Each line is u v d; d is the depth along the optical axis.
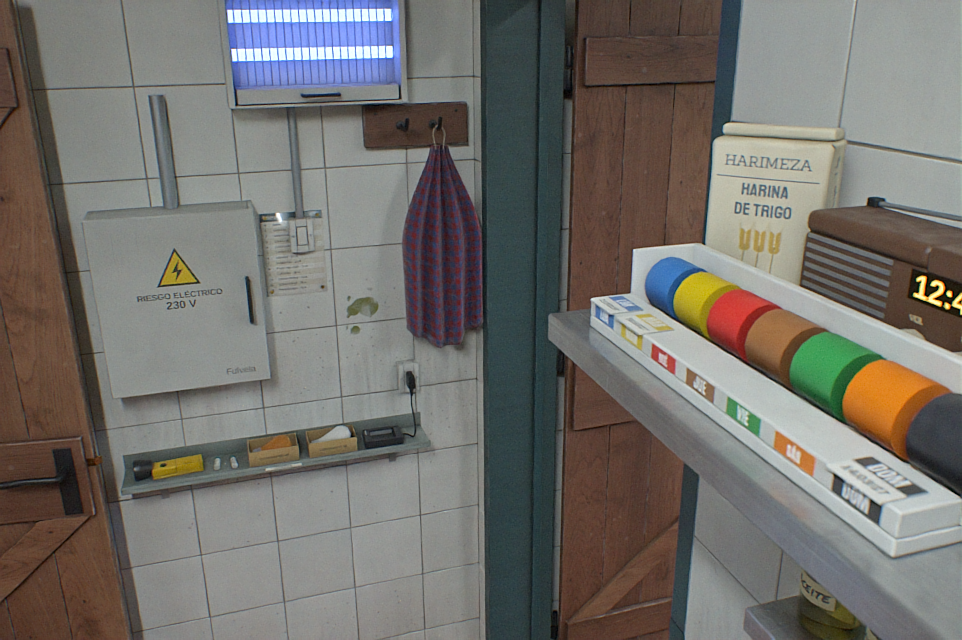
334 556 2.328
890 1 0.770
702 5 1.993
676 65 2.003
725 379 0.620
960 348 0.600
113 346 1.851
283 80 1.875
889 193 0.797
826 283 0.726
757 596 1.087
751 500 0.541
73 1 1.713
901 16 0.760
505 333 2.154
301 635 2.379
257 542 2.241
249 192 1.942
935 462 0.491
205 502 2.158
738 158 0.796
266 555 2.262
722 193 0.814
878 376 0.543
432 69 1.980
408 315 2.063
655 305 0.810
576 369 2.194
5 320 1.727
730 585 1.148
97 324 1.933
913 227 0.671
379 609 2.432
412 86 1.979
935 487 0.474
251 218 1.854
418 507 2.361
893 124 0.783
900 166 0.781
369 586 2.396
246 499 2.191
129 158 1.841
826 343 0.593
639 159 2.073
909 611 0.420
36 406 1.798
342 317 2.110
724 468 0.568
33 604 1.954
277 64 1.860
